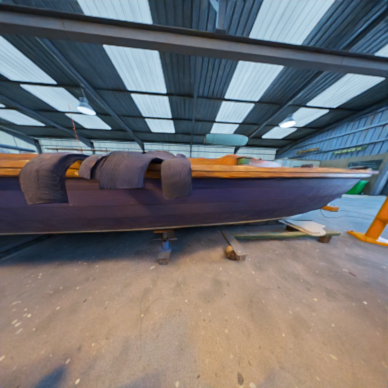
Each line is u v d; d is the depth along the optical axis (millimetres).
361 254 889
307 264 773
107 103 4447
